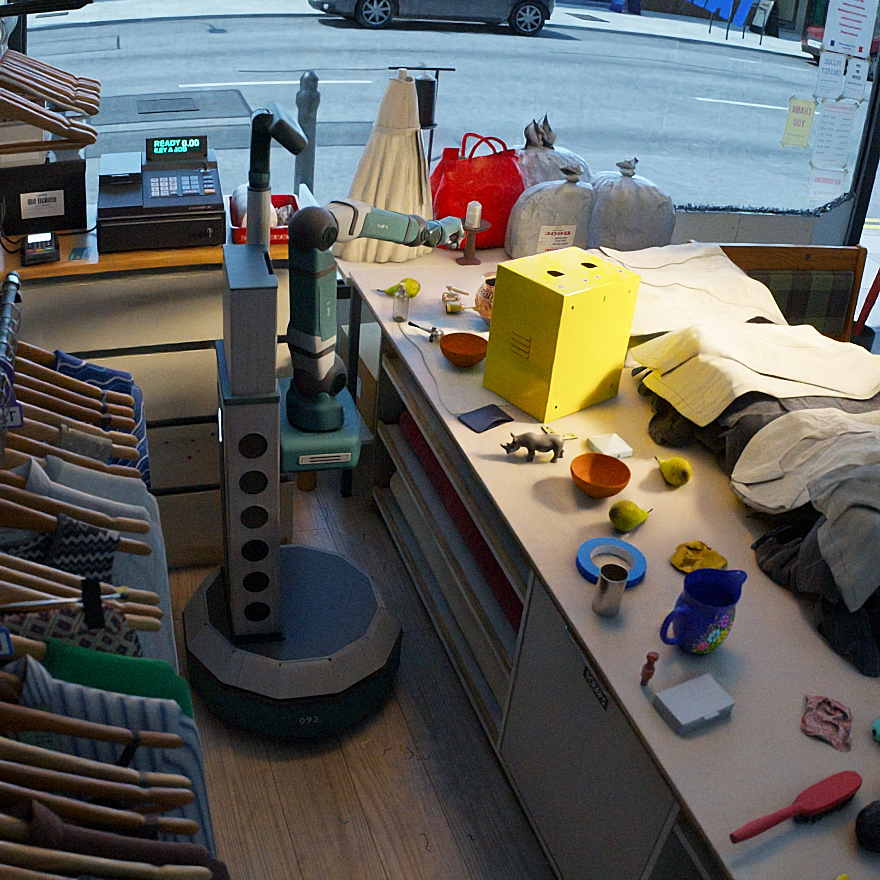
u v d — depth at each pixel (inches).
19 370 62.70
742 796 50.24
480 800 87.98
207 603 92.89
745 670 59.10
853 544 59.47
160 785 39.21
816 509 63.97
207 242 92.34
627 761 64.50
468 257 116.11
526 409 84.19
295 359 79.96
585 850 72.11
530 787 82.07
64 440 58.37
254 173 77.15
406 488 117.78
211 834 48.70
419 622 108.66
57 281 89.55
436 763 91.44
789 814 47.39
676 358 82.75
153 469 102.52
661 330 93.07
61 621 43.54
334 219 73.65
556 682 74.92
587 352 82.45
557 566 66.68
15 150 59.96
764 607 64.62
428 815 85.93
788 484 69.89
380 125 108.40
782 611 64.37
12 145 61.06
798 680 58.55
